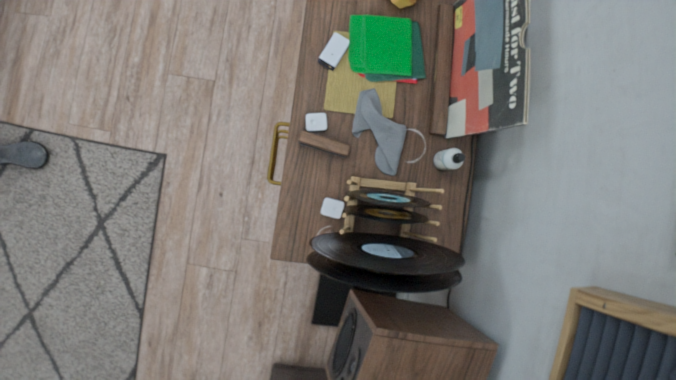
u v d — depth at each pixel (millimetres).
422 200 1011
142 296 1725
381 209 1041
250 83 1900
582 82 750
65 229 1794
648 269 466
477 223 1131
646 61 565
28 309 1719
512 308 829
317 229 1083
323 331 1671
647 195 512
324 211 1080
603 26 696
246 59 1922
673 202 452
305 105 1149
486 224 1073
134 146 1865
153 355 1672
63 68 1949
